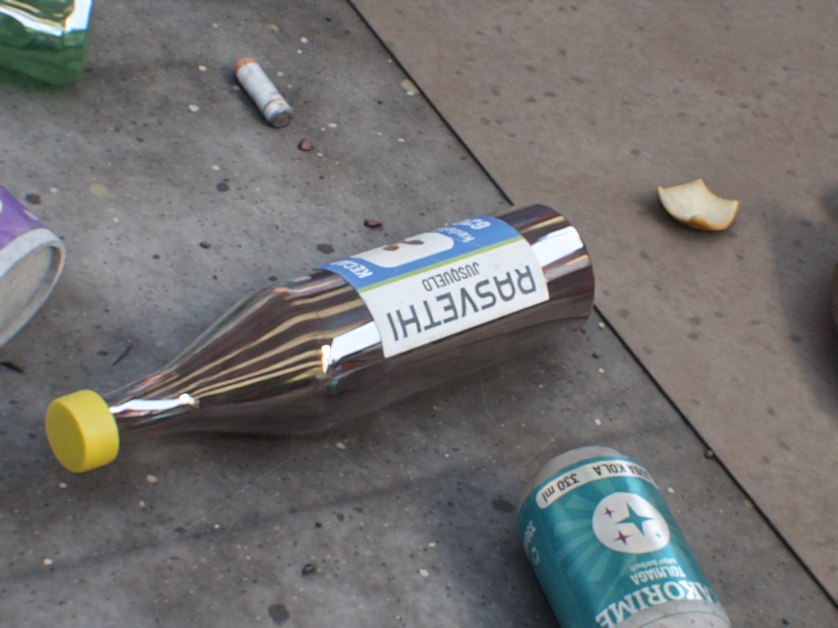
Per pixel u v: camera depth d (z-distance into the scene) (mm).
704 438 1031
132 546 887
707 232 1168
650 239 1150
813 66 1341
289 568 899
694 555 892
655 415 1039
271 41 1212
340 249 1078
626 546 869
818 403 1075
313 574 900
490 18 1288
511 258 992
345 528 926
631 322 1088
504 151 1180
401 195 1128
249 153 1123
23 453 912
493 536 945
